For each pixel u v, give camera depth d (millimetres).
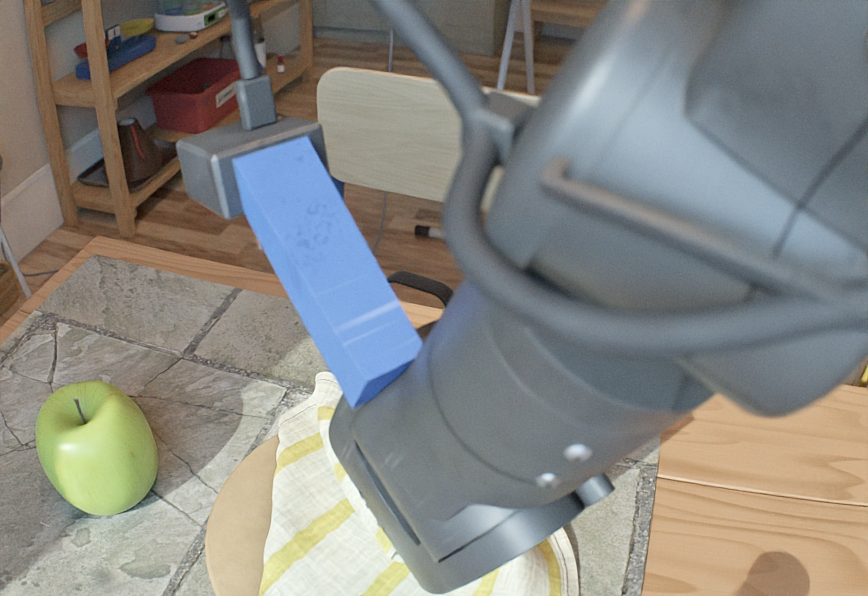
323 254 229
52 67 1904
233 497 404
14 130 1805
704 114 103
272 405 482
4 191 1813
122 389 484
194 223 2091
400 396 221
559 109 110
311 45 2945
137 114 2359
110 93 1787
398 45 3464
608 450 165
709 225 108
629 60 107
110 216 2116
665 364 152
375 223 2112
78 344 520
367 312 225
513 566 347
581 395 146
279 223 229
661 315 106
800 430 469
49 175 1980
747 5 89
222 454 443
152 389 487
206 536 381
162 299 572
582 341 113
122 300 568
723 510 415
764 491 426
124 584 354
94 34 1667
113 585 352
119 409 380
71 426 368
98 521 388
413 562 267
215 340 534
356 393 224
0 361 496
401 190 946
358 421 241
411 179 932
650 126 107
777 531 398
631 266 116
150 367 505
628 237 114
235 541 378
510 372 157
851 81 85
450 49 147
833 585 359
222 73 2580
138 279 593
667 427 161
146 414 466
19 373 487
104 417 371
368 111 902
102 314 552
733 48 94
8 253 1258
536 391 154
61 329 533
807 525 399
